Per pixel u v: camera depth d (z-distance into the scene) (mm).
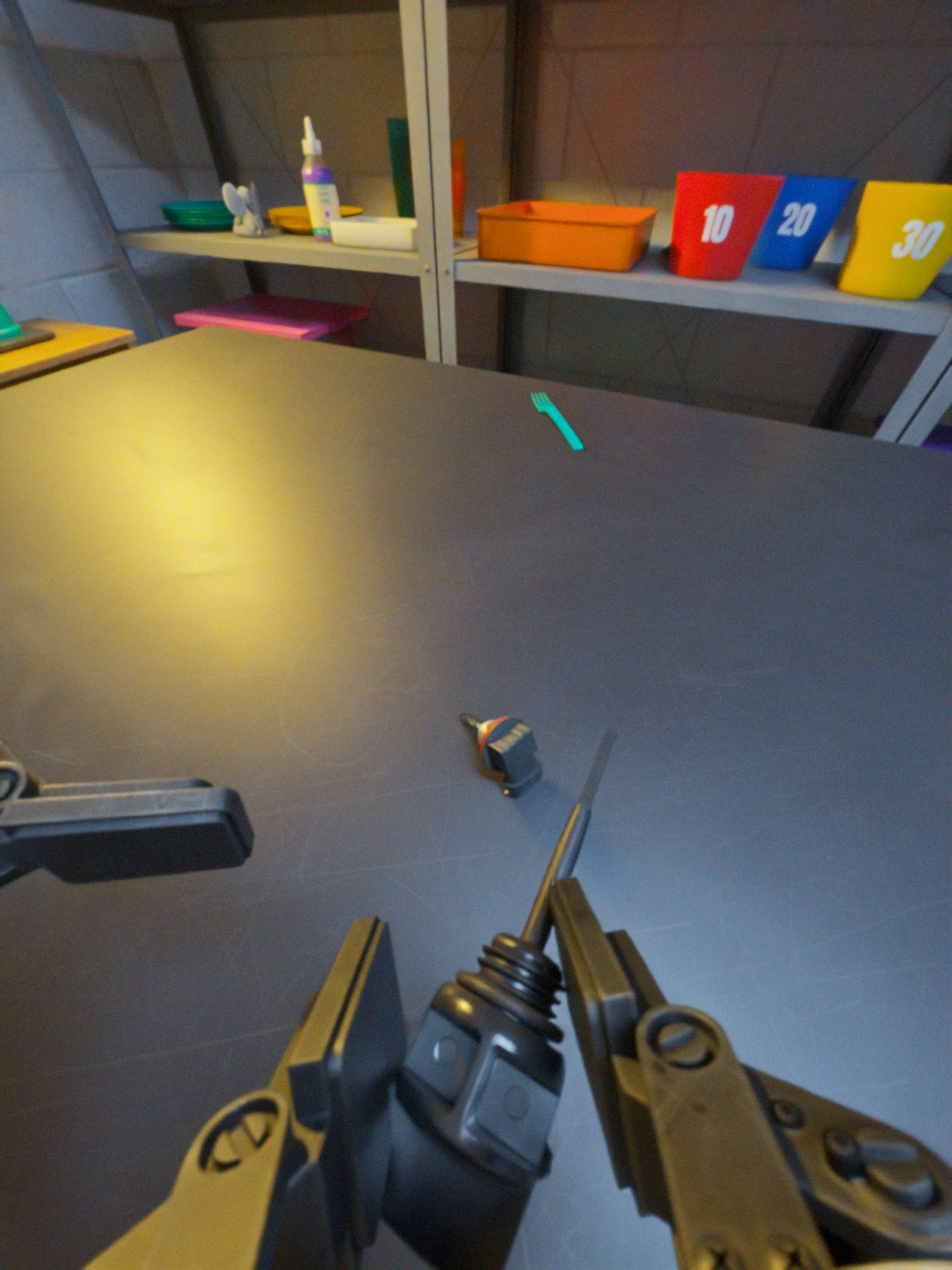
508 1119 83
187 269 1447
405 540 409
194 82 1143
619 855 231
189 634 327
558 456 525
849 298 716
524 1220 150
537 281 826
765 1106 55
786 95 852
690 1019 64
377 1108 76
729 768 264
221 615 340
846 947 205
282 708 286
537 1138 81
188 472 484
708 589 372
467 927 208
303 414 592
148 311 1178
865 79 807
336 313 1247
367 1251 145
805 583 380
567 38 902
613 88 926
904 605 364
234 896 214
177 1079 172
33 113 1032
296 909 211
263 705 287
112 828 88
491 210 877
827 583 380
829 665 319
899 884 224
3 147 1006
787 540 421
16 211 1056
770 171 926
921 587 380
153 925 206
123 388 643
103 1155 158
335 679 302
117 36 1125
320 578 371
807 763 268
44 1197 151
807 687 306
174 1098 168
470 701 293
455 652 320
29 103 1022
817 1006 191
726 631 340
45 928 204
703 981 196
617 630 338
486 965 95
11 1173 154
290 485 470
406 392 650
